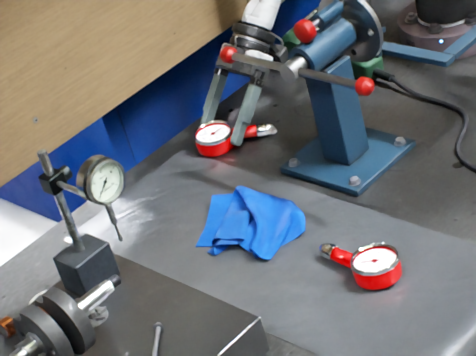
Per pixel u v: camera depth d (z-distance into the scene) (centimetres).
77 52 168.8
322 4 165.0
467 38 162.5
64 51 167.0
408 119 176.2
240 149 180.8
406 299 142.2
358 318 141.5
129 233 168.9
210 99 184.4
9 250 191.6
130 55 176.1
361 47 164.4
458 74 183.6
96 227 172.3
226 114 191.0
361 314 141.9
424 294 142.2
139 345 137.8
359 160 168.4
